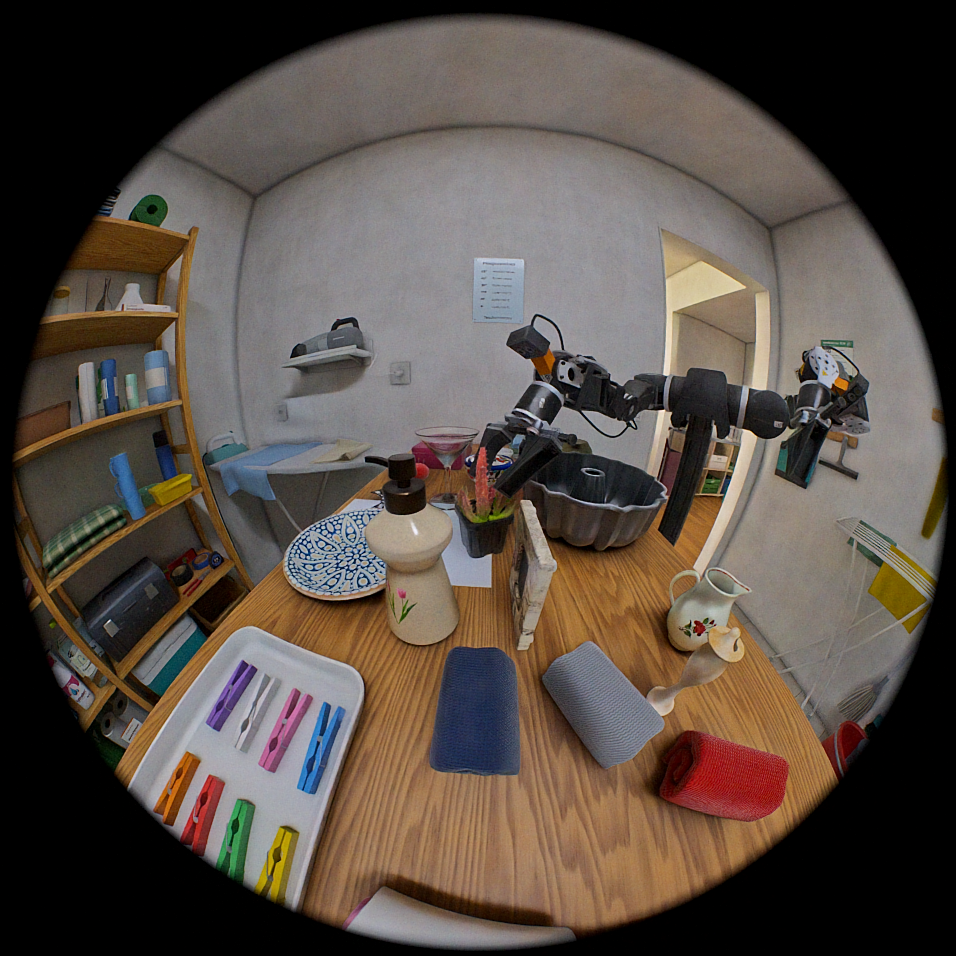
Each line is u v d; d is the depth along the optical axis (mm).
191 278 377
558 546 342
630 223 547
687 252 599
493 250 676
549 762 91
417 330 822
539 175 493
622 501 434
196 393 643
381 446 1016
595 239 612
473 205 587
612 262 647
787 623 515
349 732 90
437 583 175
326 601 221
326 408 956
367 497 481
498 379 886
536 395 289
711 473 2735
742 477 965
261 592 207
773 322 559
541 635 202
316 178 447
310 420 981
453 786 77
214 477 821
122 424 272
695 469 444
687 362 2310
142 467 396
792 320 452
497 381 889
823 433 105
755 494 934
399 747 100
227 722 65
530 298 751
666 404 467
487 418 948
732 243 441
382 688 143
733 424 343
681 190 380
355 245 658
